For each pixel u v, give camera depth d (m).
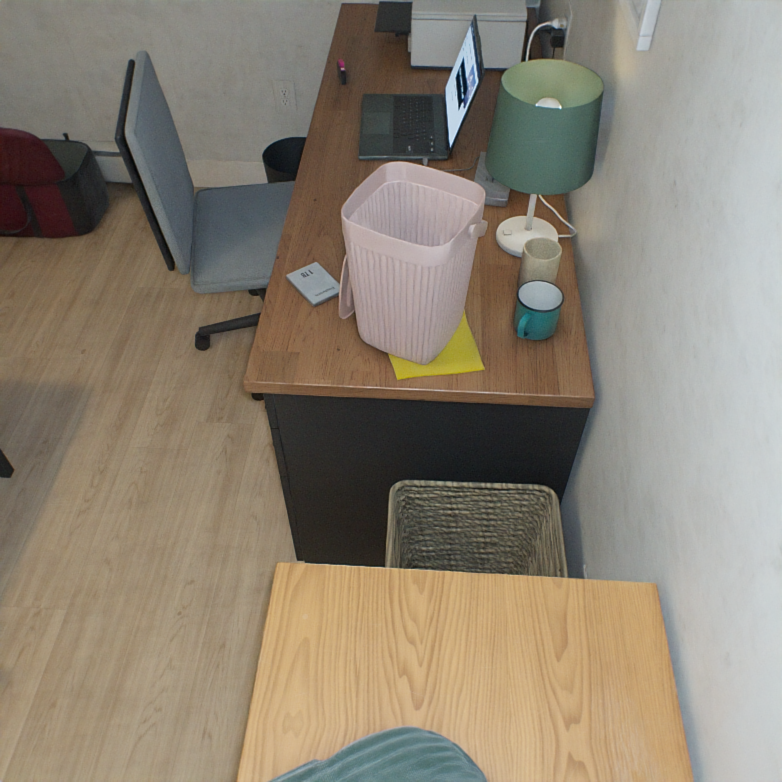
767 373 0.716
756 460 0.731
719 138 0.864
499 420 1.433
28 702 1.723
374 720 0.852
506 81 1.445
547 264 1.459
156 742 1.664
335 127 1.976
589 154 1.423
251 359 1.415
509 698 0.868
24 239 2.864
